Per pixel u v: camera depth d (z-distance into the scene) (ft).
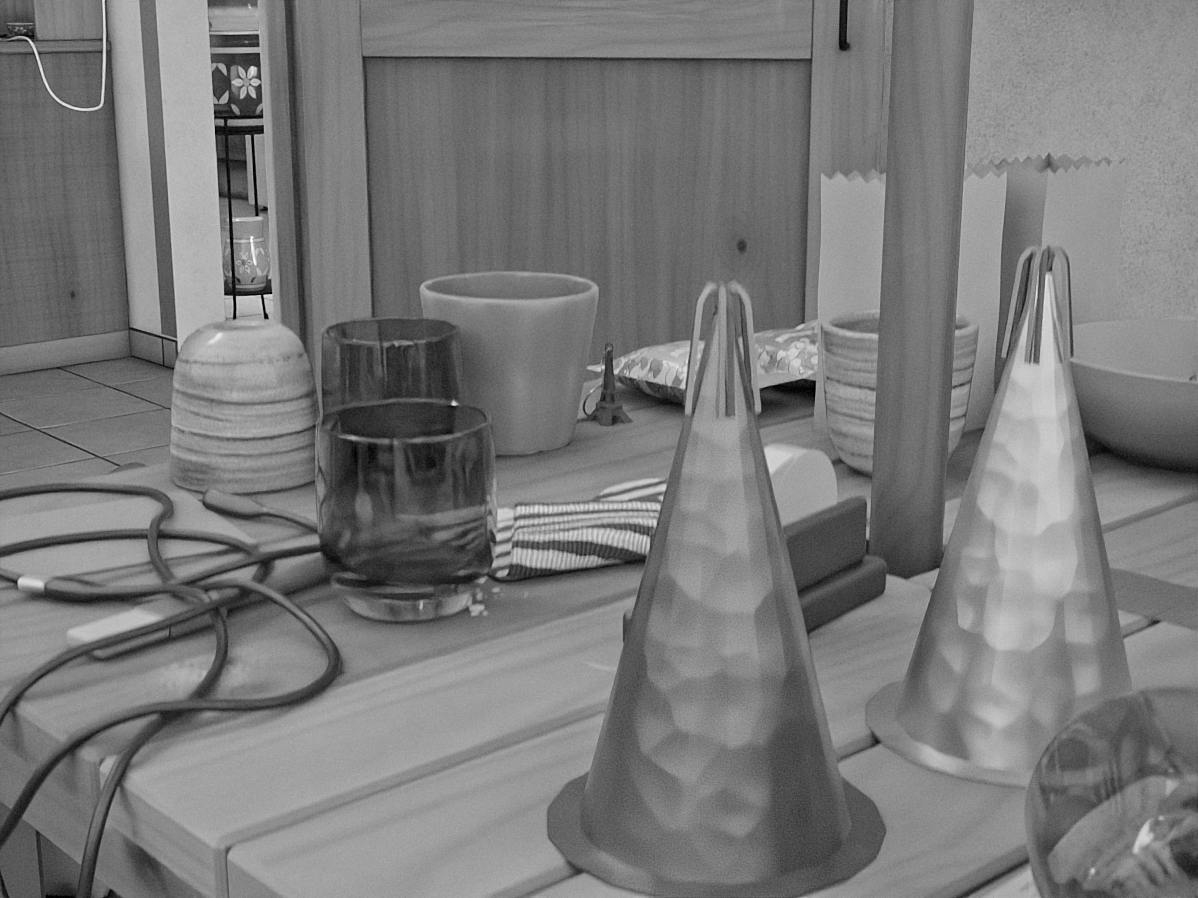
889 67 9.180
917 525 2.734
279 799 1.941
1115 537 2.868
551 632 2.448
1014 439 1.998
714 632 1.742
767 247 8.903
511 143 9.101
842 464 3.319
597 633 2.443
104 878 2.551
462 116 9.131
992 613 2.007
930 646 2.078
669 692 1.758
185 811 1.913
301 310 9.848
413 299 9.453
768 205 8.848
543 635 2.436
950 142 2.592
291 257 9.792
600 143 8.984
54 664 2.244
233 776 1.999
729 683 1.742
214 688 2.253
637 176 8.979
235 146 28.423
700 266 9.014
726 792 1.743
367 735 2.108
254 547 2.766
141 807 1.973
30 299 15.531
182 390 3.129
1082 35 8.296
